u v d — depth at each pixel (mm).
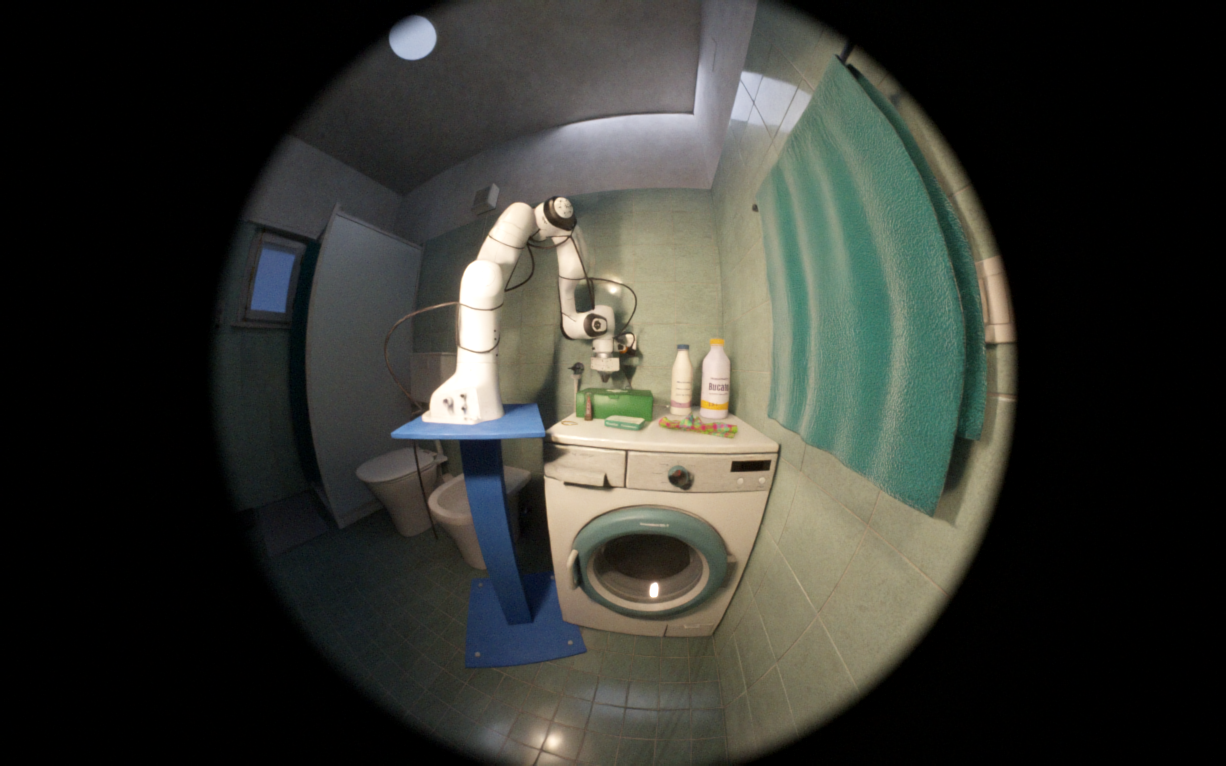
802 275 272
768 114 283
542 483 1162
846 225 148
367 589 386
